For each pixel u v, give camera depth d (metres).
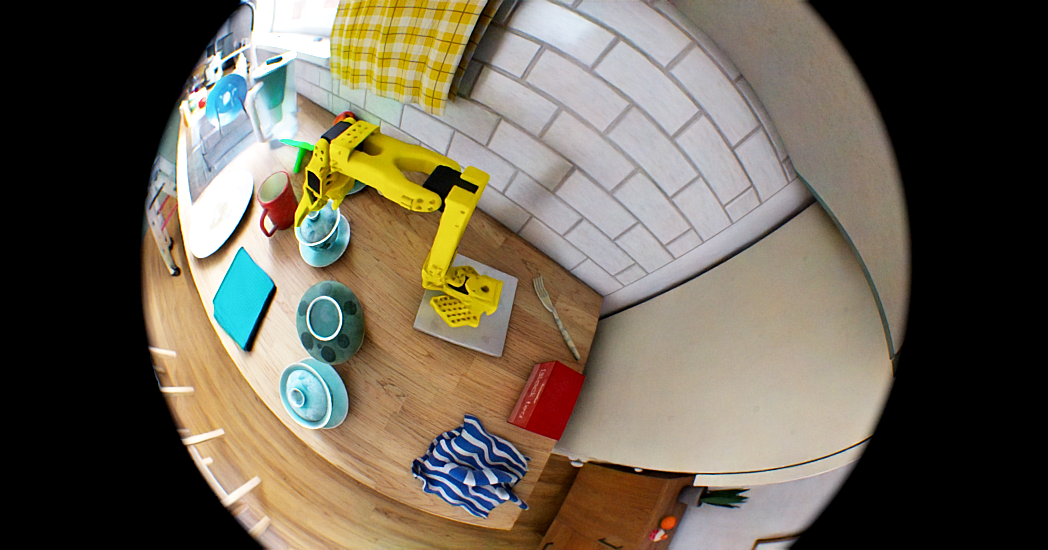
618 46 0.186
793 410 0.083
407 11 0.147
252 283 0.197
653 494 0.527
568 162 0.365
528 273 0.514
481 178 0.201
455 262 0.427
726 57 0.118
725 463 0.123
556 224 0.474
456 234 0.212
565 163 0.366
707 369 0.257
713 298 0.324
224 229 0.164
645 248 0.424
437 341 0.369
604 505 0.652
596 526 0.554
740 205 0.260
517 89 0.291
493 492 0.258
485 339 0.393
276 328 0.214
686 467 0.168
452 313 0.369
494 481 0.245
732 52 0.097
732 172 0.234
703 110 0.199
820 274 0.117
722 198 0.274
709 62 0.139
